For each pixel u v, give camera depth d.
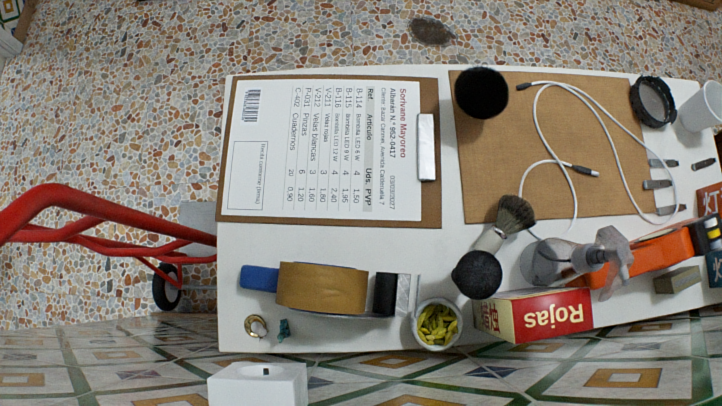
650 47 1.444
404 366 0.453
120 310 1.251
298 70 0.584
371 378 0.403
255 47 1.442
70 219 1.318
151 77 1.427
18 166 1.367
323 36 1.446
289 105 0.569
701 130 0.563
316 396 0.340
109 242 0.831
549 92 0.571
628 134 0.557
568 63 1.420
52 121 1.403
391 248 0.531
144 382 0.359
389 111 0.565
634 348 0.386
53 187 0.324
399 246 0.531
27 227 0.565
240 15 1.475
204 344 0.633
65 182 1.348
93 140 1.380
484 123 0.560
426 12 1.465
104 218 0.421
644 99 0.559
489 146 0.553
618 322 0.504
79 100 1.418
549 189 0.540
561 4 1.480
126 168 1.354
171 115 1.392
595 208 0.534
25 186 1.348
